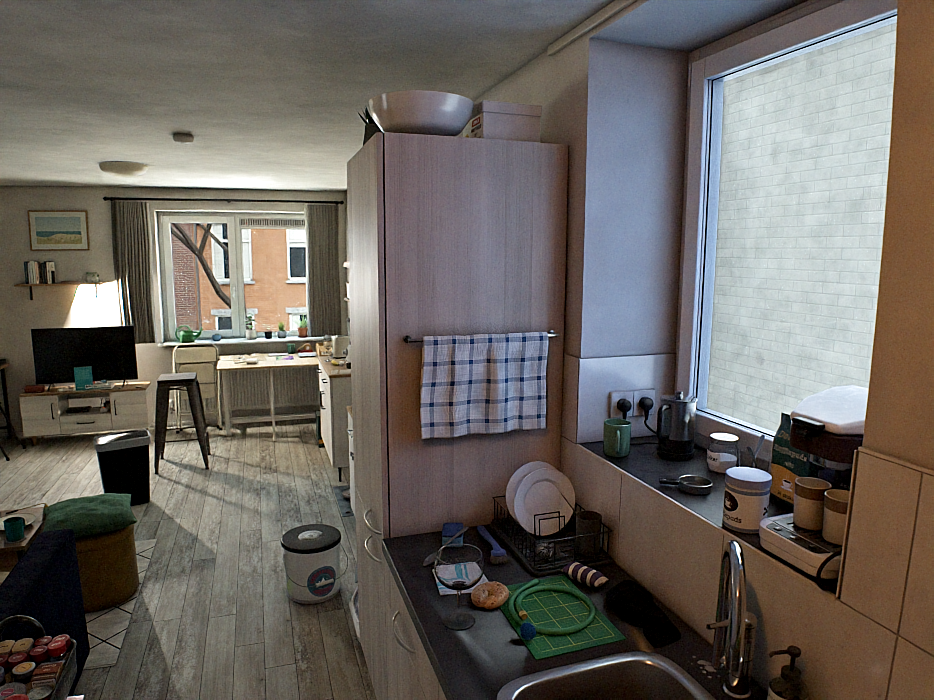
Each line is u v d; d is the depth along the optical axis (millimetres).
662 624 1397
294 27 1771
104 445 4127
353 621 2720
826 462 1122
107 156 4048
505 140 1800
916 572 888
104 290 5974
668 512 1475
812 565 1087
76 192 5769
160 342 6212
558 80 1919
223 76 2258
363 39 1882
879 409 950
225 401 5965
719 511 1394
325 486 4753
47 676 1438
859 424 1062
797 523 1196
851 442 1065
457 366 1789
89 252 5882
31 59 1981
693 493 1492
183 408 6256
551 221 1884
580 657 1298
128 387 5863
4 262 5653
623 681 1287
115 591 3035
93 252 5894
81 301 5921
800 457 1367
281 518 4161
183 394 6161
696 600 1385
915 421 894
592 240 1826
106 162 4254
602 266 1850
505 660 1289
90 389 5758
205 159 4263
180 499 4451
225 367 5631
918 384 887
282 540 3158
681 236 1921
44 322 5840
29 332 5808
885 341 936
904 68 877
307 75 2265
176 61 2064
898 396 919
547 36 1850
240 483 4789
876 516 952
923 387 880
